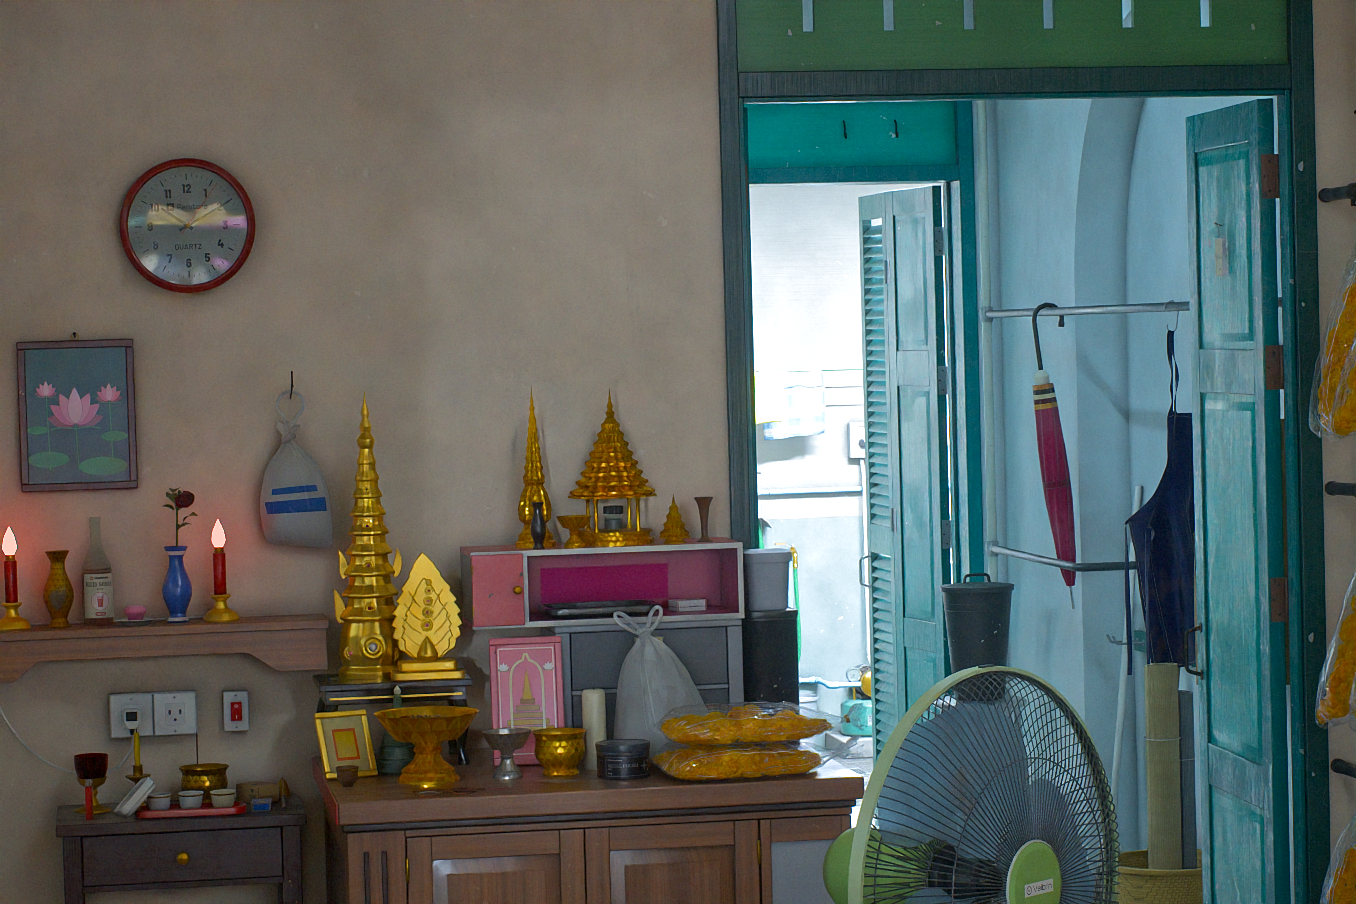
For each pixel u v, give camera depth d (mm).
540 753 6419
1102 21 7096
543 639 6629
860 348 14565
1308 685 7186
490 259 6886
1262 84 7133
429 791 6222
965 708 4818
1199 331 7772
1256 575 7374
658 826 6257
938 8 7037
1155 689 8609
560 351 6915
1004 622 10354
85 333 6756
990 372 10787
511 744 6392
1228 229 7501
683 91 6941
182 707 6774
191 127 6779
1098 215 10130
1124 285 10183
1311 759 7192
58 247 6742
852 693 14599
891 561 11645
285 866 6559
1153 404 9952
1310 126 7152
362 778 6468
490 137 6879
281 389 6823
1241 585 7487
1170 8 7119
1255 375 7321
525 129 6890
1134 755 10230
